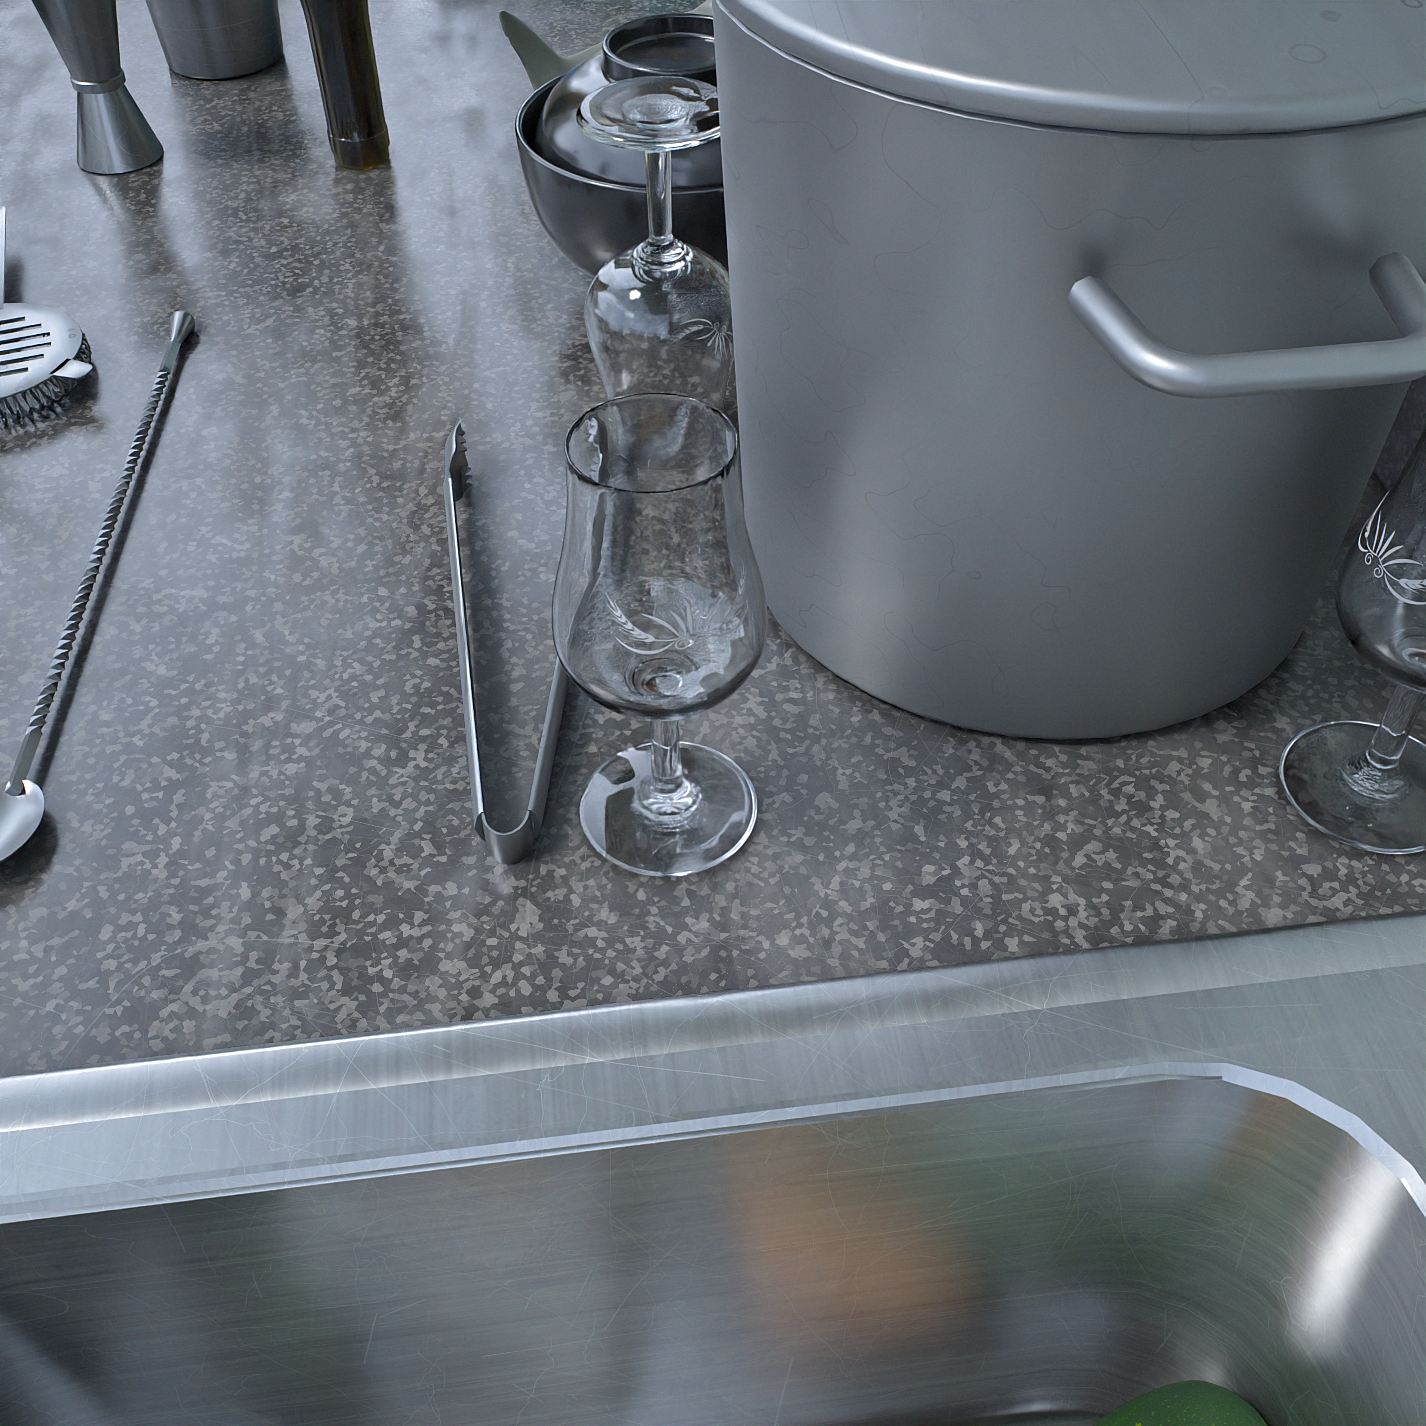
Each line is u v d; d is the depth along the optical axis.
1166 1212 0.412
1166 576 0.405
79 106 0.721
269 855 0.428
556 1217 0.379
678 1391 0.446
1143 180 0.321
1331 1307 0.389
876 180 0.347
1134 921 0.407
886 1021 0.383
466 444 0.569
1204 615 0.420
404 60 0.826
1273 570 0.420
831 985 0.389
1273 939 0.398
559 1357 0.424
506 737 0.459
